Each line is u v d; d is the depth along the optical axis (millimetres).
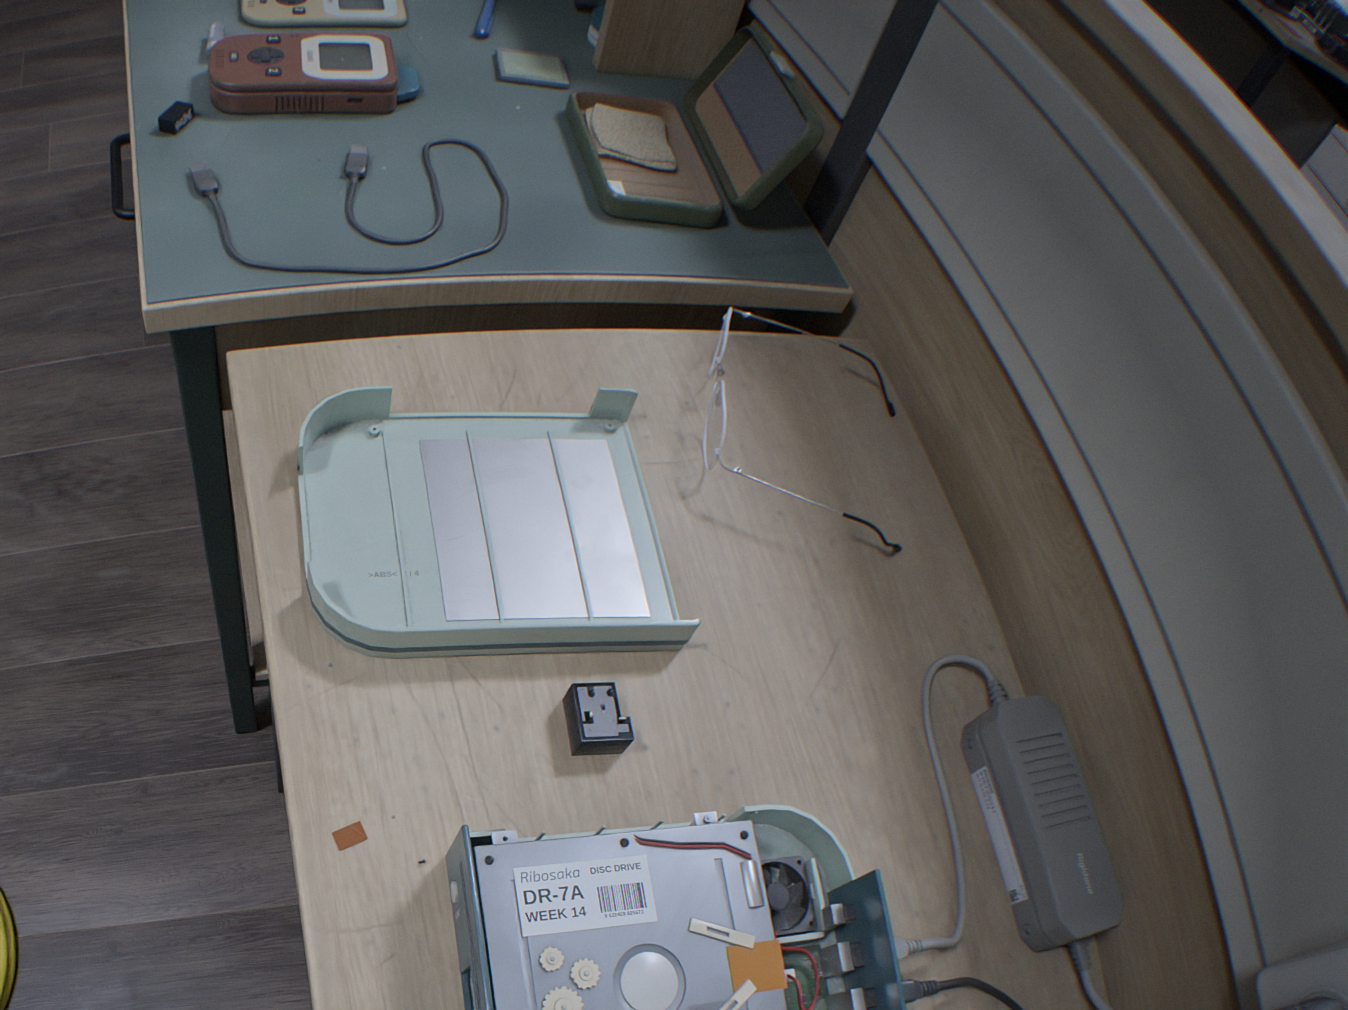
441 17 665
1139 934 423
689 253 570
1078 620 446
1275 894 314
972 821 463
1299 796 295
